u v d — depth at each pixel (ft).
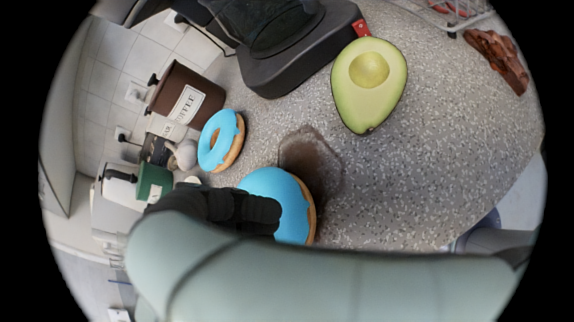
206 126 0.839
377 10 0.559
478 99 0.282
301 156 0.597
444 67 0.362
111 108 1.308
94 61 0.678
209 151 0.810
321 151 0.560
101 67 0.816
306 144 0.598
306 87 0.670
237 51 0.896
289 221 0.426
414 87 0.423
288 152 0.633
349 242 0.437
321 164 0.547
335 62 0.469
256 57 0.722
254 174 0.538
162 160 1.432
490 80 0.240
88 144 1.387
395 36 0.487
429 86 0.393
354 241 0.431
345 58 0.451
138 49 1.000
